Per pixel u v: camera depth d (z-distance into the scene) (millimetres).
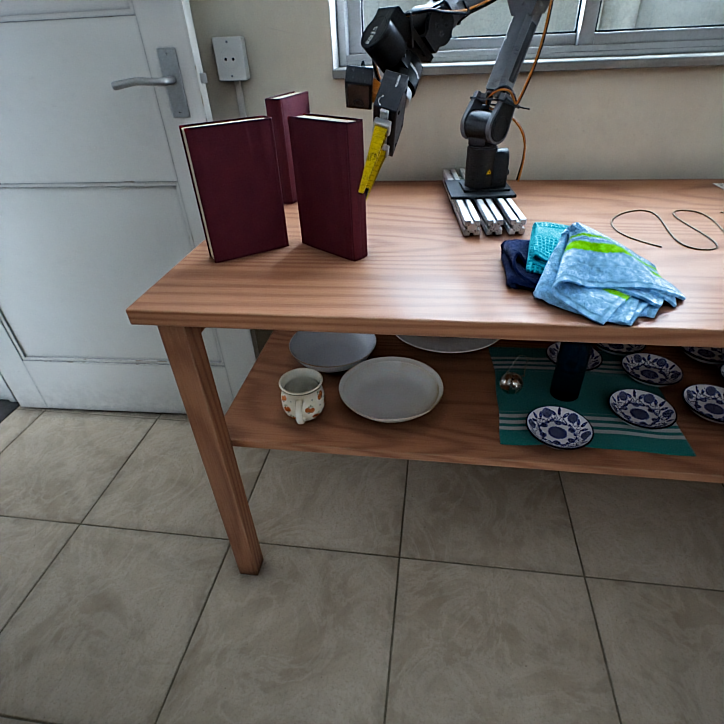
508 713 934
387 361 1130
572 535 1250
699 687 956
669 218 968
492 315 677
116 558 1251
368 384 1103
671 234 890
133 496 1419
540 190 1165
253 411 1058
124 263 1393
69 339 1581
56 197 1298
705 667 985
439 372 1148
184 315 730
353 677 998
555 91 1137
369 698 965
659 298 669
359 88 807
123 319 1510
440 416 1019
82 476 1493
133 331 1533
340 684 988
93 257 1393
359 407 1034
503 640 1045
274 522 1323
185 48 1051
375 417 1006
